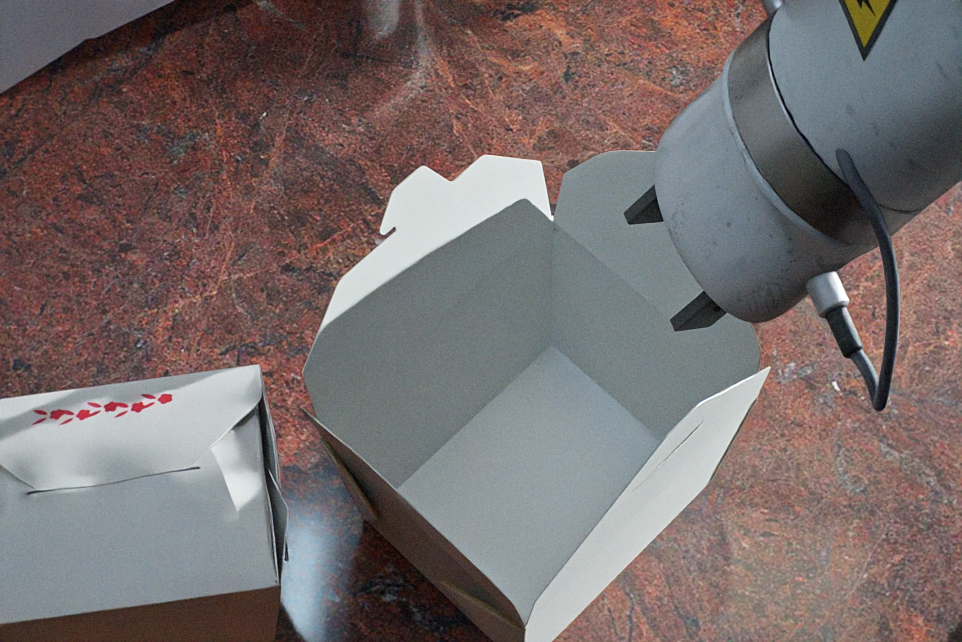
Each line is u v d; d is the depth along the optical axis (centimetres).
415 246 84.4
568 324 92.9
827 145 68.6
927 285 96.1
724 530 89.9
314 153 100.0
